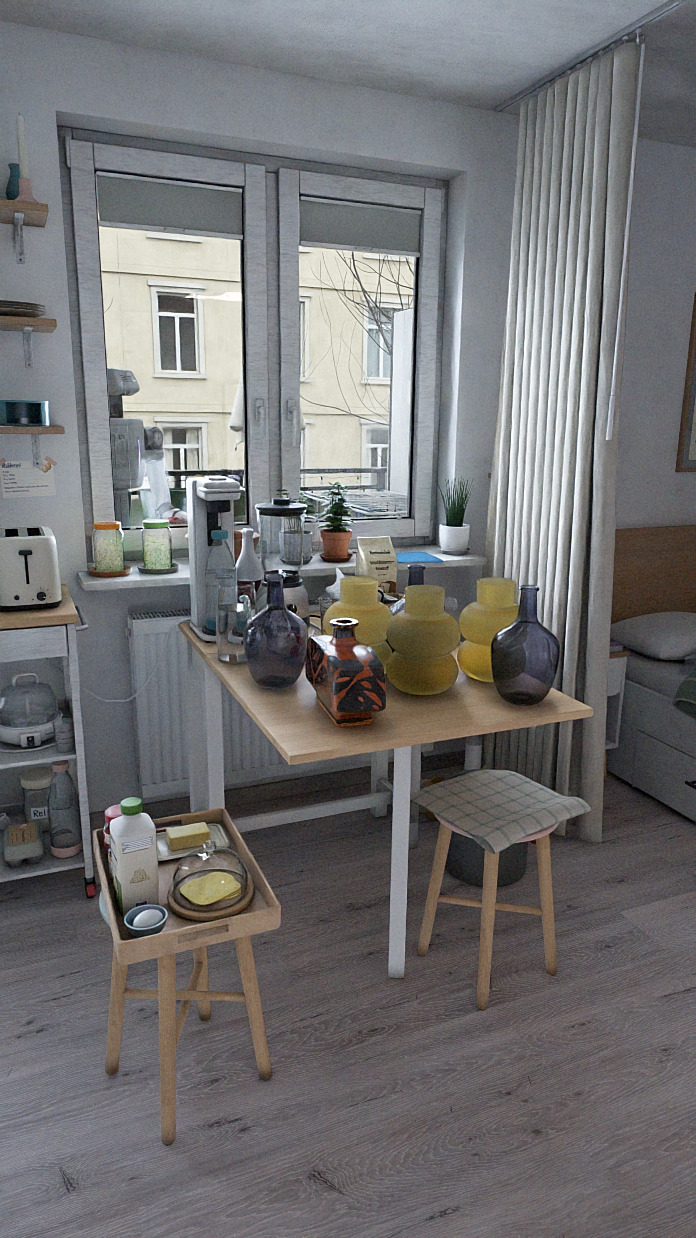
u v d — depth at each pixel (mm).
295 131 2481
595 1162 1534
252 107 2417
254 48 2266
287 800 2953
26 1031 1838
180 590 2669
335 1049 1798
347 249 2734
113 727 2686
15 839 2280
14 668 2520
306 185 2625
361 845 2651
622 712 3085
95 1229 1395
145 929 1408
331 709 1619
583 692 2603
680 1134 1596
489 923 1891
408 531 3060
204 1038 1824
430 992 1979
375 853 2604
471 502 3025
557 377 2447
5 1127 1591
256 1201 1449
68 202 2391
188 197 2510
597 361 2308
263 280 2641
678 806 2858
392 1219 1420
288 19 2097
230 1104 1651
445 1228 1405
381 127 2579
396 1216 1425
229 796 2898
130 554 2696
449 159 2690
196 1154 1539
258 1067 1705
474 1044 1818
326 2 2008
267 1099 1665
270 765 2803
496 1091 1692
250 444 2749
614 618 3350
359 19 2092
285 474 2821
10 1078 1708
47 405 2269
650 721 2950
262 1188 1473
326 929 2216
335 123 2521
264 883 1550
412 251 2831
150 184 2461
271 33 2175
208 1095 1672
